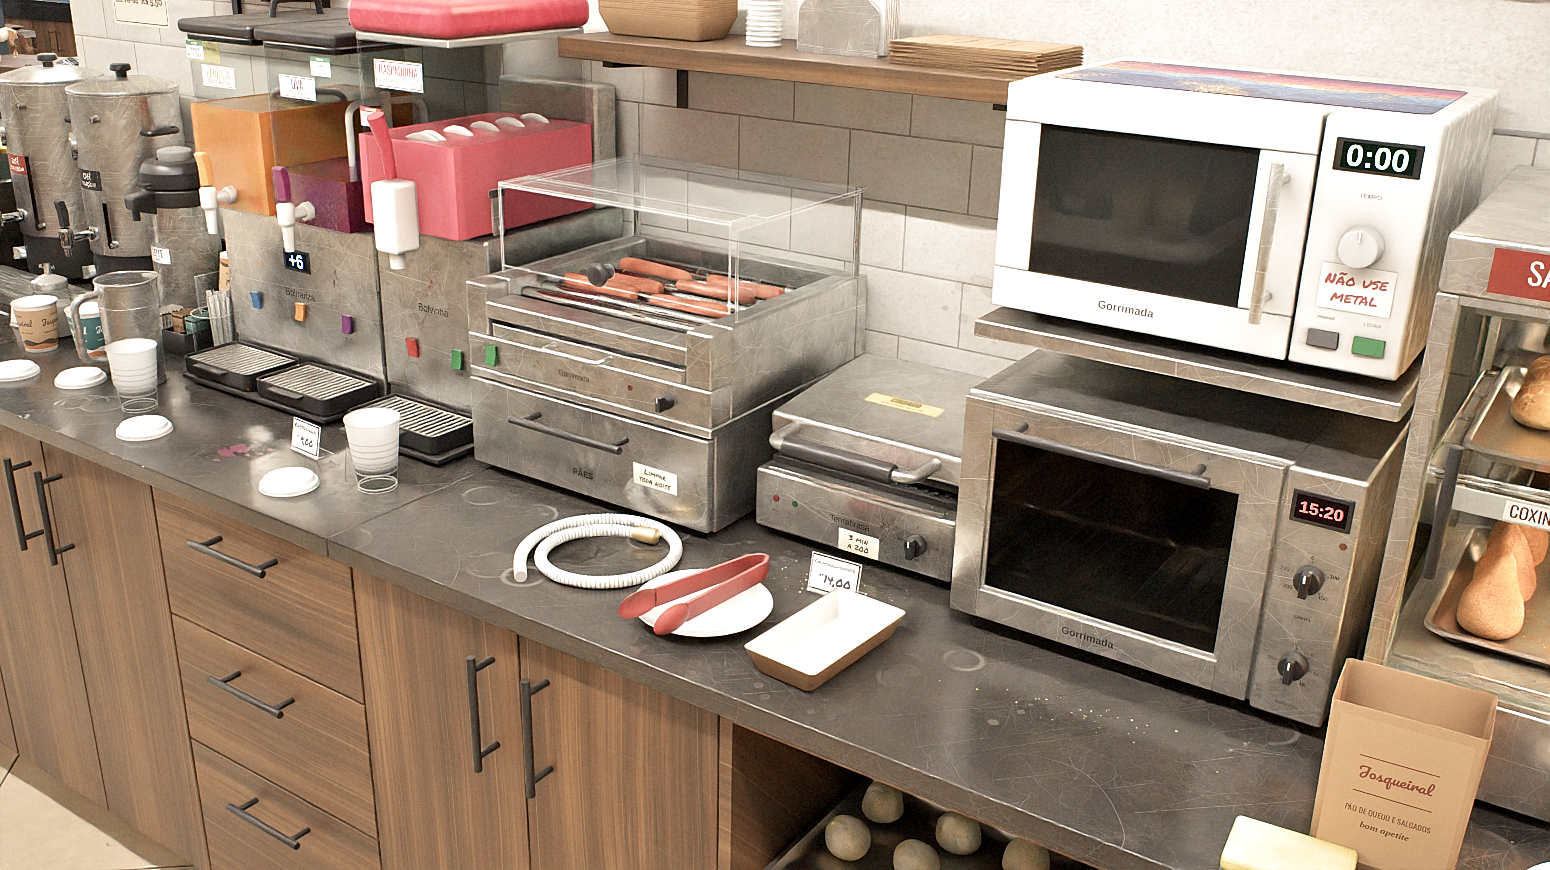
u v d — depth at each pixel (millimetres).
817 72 1810
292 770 2136
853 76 1782
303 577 1964
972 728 1476
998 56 1703
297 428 2148
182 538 2121
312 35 2103
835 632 1659
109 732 2458
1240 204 1402
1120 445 1488
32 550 2422
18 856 2606
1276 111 1349
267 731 2145
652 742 1648
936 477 1748
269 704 2118
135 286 2334
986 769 1407
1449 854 1218
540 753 1775
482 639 1774
